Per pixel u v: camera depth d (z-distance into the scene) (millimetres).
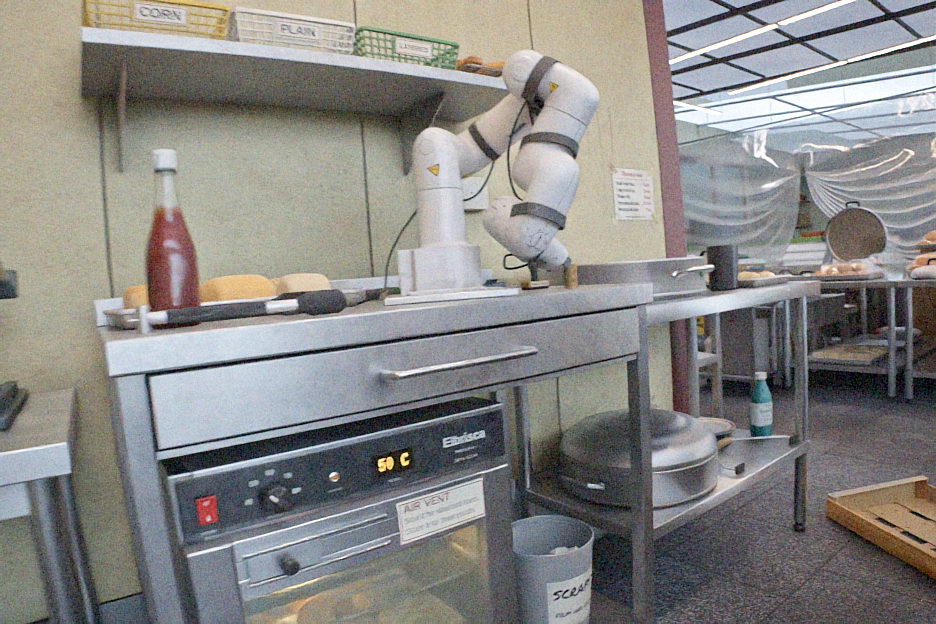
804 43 4988
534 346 924
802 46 5131
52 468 585
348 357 744
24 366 969
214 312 704
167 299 724
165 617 617
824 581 1422
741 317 3935
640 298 1069
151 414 680
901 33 4672
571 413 1766
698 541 1753
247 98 1162
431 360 815
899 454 2248
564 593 1065
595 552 1761
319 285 965
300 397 707
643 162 1959
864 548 1556
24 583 961
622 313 1045
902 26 4433
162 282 722
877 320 4483
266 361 683
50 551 601
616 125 1879
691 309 1266
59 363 1004
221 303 837
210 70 984
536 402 1683
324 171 1310
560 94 879
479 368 863
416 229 1450
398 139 1417
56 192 997
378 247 1391
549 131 889
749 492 2082
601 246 1836
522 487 1575
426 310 805
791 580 1453
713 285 1521
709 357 2606
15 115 951
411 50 1145
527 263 984
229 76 1026
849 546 1581
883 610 1258
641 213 1948
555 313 944
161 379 614
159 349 609
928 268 2853
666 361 2038
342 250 1339
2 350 948
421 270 944
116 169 1058
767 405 1783
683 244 2088
